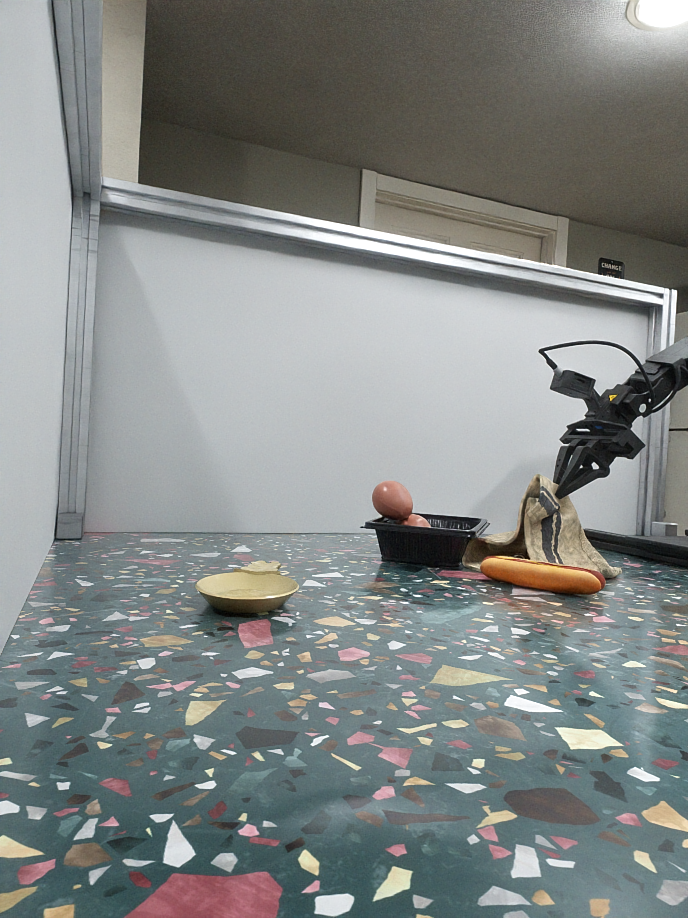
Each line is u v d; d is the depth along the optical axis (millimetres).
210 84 2015
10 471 433
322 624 551
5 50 335
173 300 1070
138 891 210
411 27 1698
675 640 561
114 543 932
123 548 892
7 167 359
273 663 443
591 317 1397
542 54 1780
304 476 1165
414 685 415
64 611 548
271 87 2014
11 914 197
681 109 2013
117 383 1042
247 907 205
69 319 976
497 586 763
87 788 271
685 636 577
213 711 357
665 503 3097
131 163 1648
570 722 368
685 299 3252
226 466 1112
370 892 216
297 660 452
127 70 1637
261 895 211
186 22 1727
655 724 372
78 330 989
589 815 271
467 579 798
